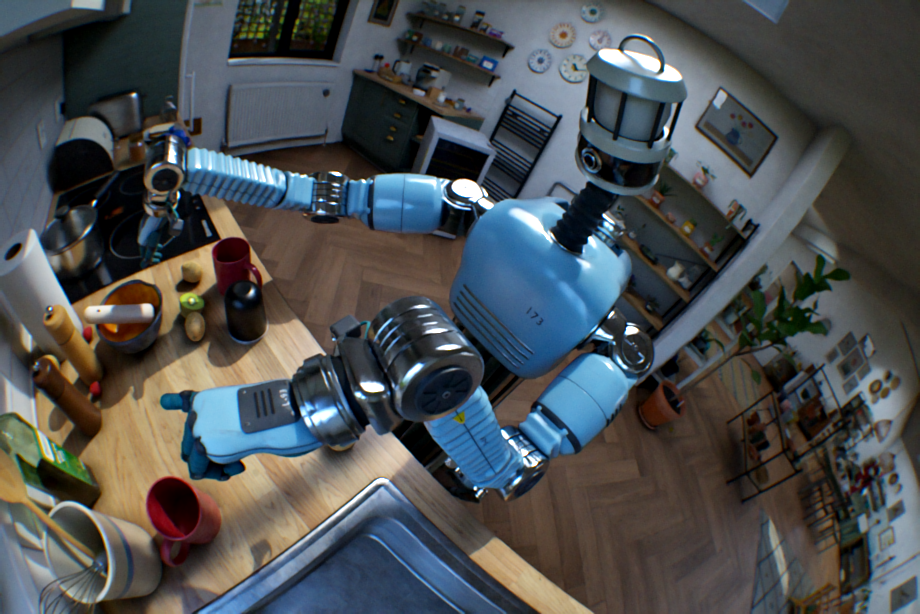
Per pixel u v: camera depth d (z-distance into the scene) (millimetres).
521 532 1292
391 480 463
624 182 384
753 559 1439
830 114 673
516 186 2865
